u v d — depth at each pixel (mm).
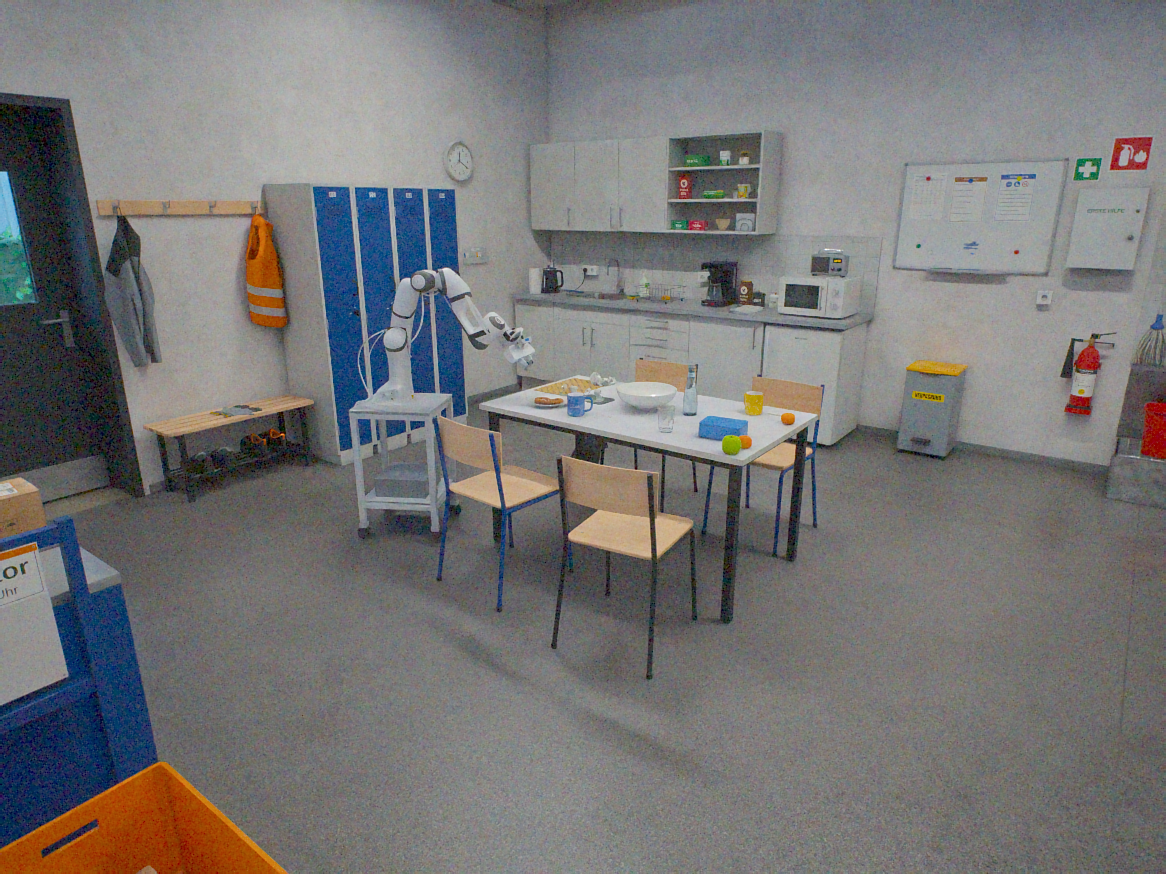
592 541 2784
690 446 2967
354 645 2927
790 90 5377
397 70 5341
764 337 5375
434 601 3252
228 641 2956
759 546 3770
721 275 5851
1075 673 2744
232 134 4491
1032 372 4876
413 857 1974
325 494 4461
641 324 5938
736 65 5569
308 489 4540
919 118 4922
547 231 6960
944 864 1951
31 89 3674
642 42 5981
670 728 2460
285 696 2624
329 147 5020
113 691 1869
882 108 5042
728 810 2126
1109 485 4361
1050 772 2266
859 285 5266
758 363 5408
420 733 2438
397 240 4984
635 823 2082
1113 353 4588
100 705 1772
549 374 6655
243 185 4599
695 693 2636
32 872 1490
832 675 2735
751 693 2635
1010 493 4457
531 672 2756
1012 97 4589
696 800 2162
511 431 5699
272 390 4999
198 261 4462
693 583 3042
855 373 5393
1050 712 2534
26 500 1990
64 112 3792
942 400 4934
